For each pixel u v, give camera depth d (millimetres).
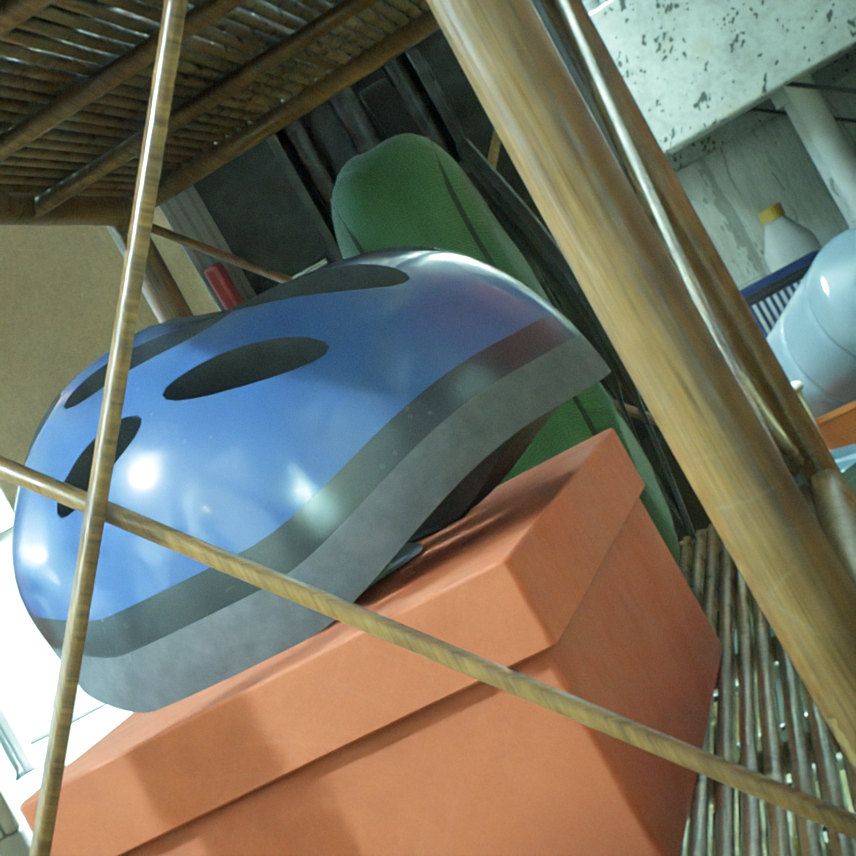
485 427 690
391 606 646
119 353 557
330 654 629
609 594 734
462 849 631
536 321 717
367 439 688
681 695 758
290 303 719
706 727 781
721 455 511
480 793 625
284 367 723
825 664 513
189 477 708
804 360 3004
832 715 518
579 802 616
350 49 1280
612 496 813
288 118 1332
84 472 756
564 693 547
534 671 613
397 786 634
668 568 874
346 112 1473
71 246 1656
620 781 612
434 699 620
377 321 703
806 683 521
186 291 1634
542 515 679
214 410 708
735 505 513
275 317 717
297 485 690
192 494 706
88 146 1132
